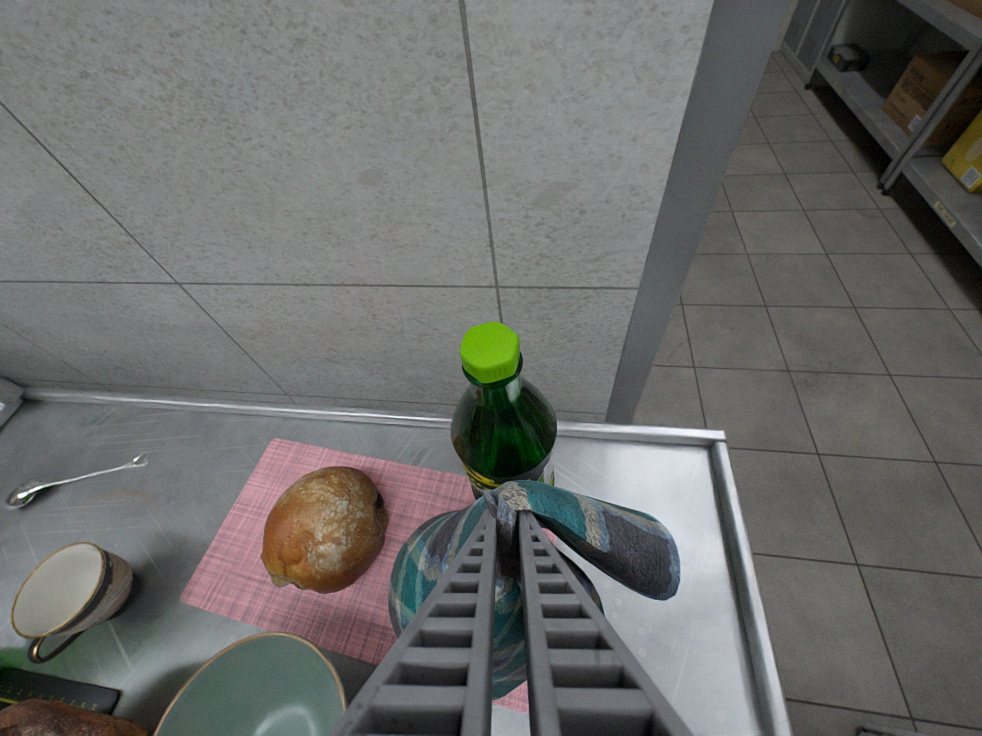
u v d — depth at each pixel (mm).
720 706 273
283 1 194
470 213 276
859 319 1465
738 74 194
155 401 459
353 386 497
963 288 1495
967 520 1065
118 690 314
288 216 298
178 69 225
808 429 1251
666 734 57
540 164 243
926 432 1208
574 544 154
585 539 141
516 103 217
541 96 213
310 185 274
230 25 205
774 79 2589
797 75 2587
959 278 1524
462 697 62
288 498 329
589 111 216
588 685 69
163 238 332
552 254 296
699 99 204
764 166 2061
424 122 231
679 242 273
